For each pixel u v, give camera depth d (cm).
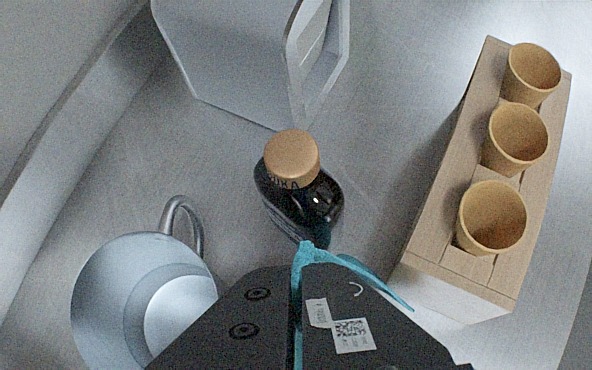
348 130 40.8
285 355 9.9
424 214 26.9
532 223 26.0
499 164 26.3
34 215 36.8
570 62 41.9
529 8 45.2
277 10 27.9
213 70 36.1
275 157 24.8
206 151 41.3
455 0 46.1
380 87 42.3
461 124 29.0
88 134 40.1
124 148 42.3
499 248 24.4
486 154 27.4
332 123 41.2
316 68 43.2
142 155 41.8
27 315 36.6
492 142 25.3
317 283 13.5
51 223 39.5
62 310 36.6
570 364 91.7
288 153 24.8
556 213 35.9
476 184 24.2
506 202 24.9
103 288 28.2
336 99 42.2
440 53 43.3
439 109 40.9
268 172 26.0
